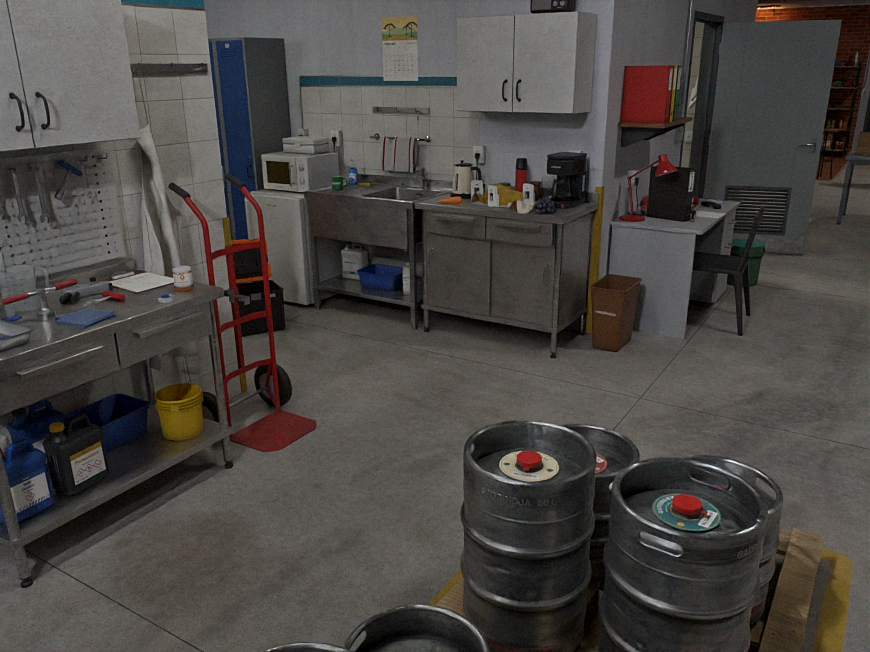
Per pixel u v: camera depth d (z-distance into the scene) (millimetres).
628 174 5075
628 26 4583
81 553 2795
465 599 2148
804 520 2947
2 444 2785
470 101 4661
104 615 2476
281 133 5830
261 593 2571
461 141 5117
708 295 5498
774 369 4398
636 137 4786
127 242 3365
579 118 4622
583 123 4618
